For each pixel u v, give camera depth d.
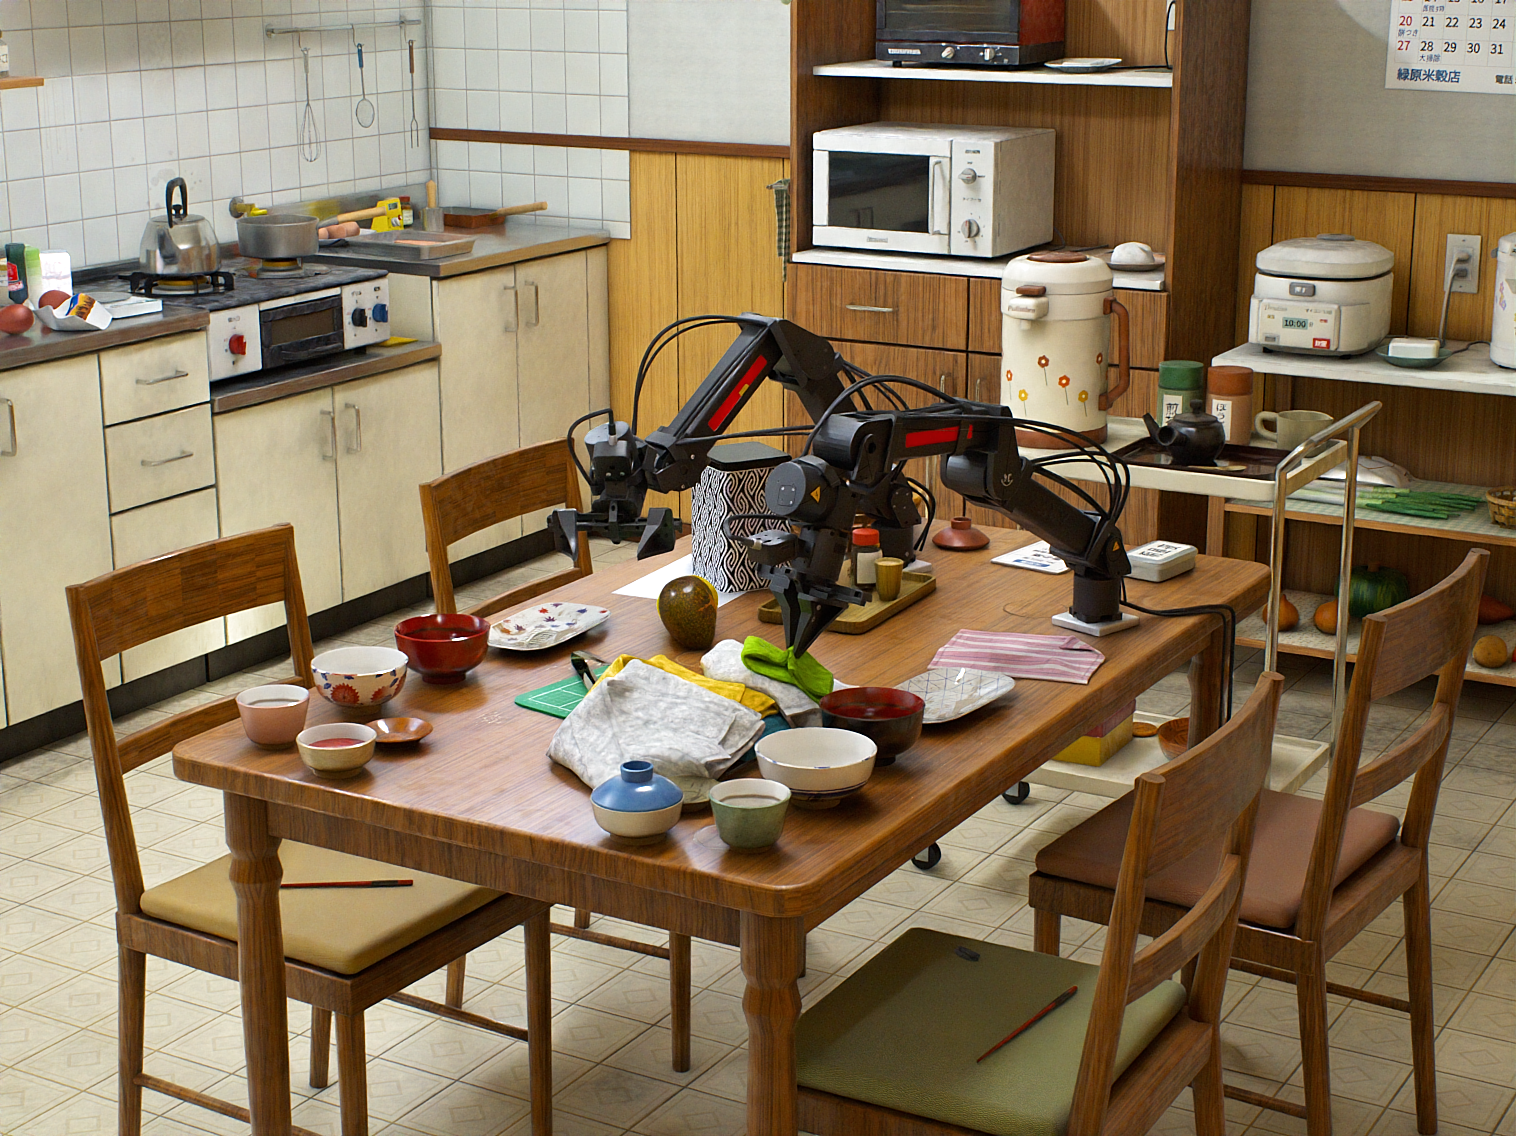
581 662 3.077
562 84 6.412
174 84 5.810
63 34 5.491
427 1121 3.465
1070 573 3.505
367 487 5.723
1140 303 5.262
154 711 5.239
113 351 4.963
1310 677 5.441
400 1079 3.590
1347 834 3.282
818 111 5.694
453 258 5.915
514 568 6.362
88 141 5.597
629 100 6.326
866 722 2.672
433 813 2.592
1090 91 5.666
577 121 6.414
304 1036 3.727
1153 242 5.670
